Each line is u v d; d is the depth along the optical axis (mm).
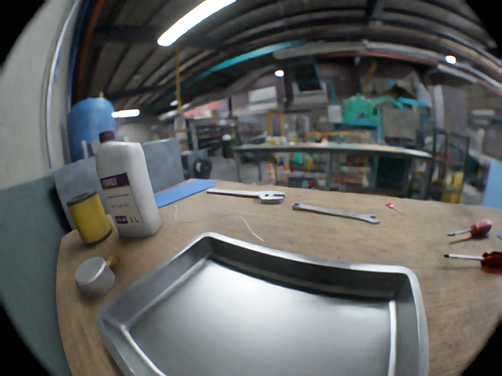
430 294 75
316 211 316
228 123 10501
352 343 73
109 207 231
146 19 1647
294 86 9296
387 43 3239
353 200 340
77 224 189
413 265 126
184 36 2837
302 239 237
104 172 209
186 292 150
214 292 152
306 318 112
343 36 2142
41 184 164
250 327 109
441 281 78
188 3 1678
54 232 180
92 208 220
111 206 231
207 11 663
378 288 113
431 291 77
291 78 9186
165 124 6458
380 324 78
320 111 8558
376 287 115
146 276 132
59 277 99
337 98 8249
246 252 185
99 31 982
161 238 260
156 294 133
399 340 50
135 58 3184
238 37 4158
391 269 108
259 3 2189
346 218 273
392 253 161
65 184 266
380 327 75
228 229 285
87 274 110
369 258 168
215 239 207
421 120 1255
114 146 205
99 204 247
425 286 88
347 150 1384
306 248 216
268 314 123
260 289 155
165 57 4136
